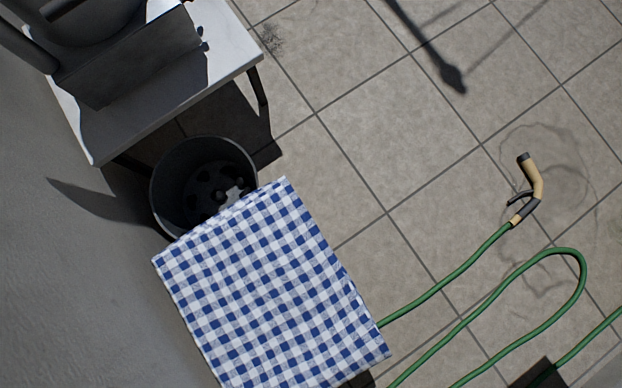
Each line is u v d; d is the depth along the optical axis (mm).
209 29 818
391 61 1124
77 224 620
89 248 611
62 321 445
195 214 1041
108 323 533
